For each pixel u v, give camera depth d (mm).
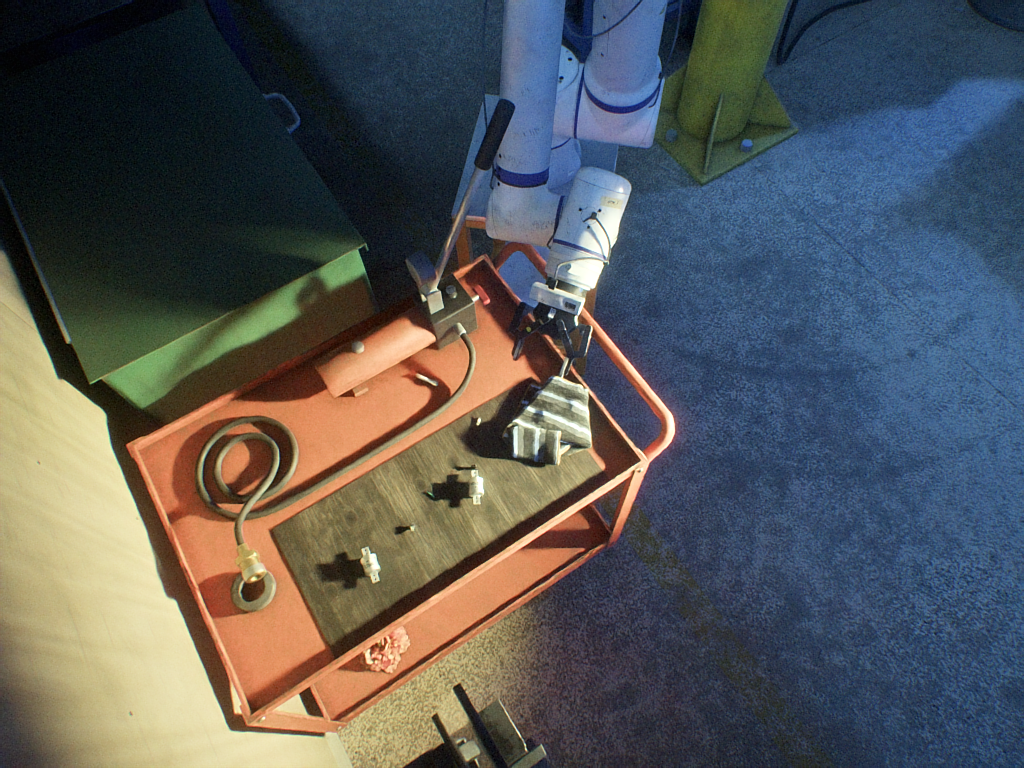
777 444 2239
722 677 1939
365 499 1405
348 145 2850
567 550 1903
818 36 3074
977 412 2273
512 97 1217
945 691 1913
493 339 1565
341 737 1894
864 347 2387
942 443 2228
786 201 2674
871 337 2404
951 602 2015
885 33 3073
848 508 2142
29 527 947
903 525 2115
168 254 1494
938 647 1962
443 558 1349
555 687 1937
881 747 1857
